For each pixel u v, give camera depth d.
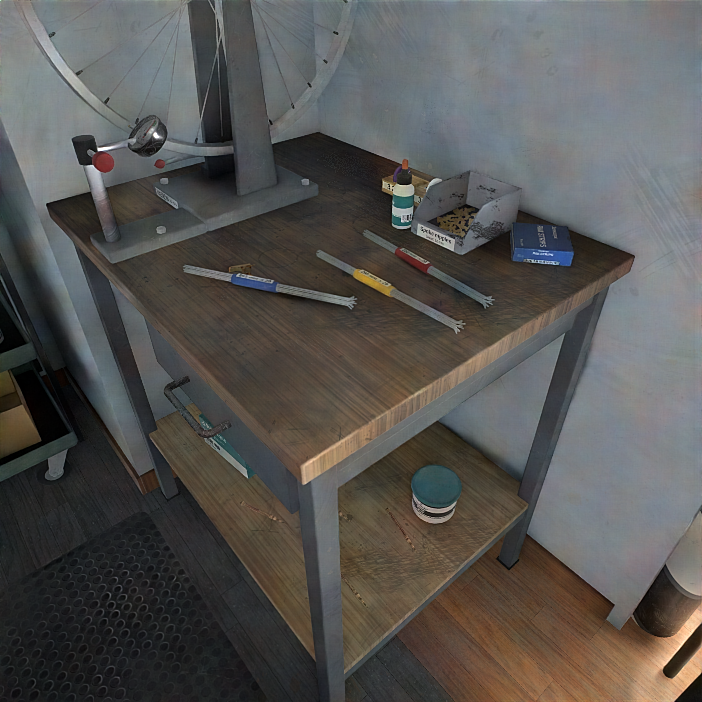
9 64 0.886
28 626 1.244
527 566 1.359
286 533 1.139
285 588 1.046
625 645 1.209
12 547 1.408
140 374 1.343
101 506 1.505
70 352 1.575
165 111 1.082
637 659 1.186
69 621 1.253
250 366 0.637
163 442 1.337
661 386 0.909
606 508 1.115
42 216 1.028
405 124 1.111
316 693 1.140
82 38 0.934
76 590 1.311
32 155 0.970
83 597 1.297
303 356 0.650
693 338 0.834
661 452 0.961
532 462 1.127
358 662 0.967
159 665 1.179
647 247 0.832
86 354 1.309
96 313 1.192
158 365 1.365
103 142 1.036
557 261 0.807
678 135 0.737
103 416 1.590
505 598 1.296
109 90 1.000
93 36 0.943
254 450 0.644
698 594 1.101
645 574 1.106
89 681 1.154
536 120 0.887
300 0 1.152
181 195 0.969
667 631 1.203
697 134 0.719
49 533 1.439
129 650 1.203
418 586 1.048
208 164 1.013
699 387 0.859
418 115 1.075
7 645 1.212
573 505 1.186
